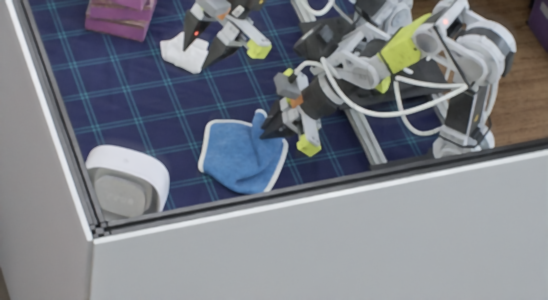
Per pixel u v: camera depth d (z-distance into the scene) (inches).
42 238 75.69
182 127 100.53
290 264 71.36
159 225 66.00
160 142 99.47
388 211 70.71
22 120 75.04
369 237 71.88
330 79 92.38
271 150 99.00
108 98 101.31
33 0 106.18
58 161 68.01
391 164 99.44
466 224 73.94
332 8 109.52
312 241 70.49
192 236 66.93
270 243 69.44
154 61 103.98
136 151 98.73
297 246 70.38
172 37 105.64
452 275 77.27
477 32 87.58
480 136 93.15
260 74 104.48
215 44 89.39
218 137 99.90
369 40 94.90
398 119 103.48
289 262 71.20
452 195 71.52
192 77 103.49
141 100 101.58
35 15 105.29
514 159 71.10
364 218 70.48
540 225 76.41
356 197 68.93
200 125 100.85
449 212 72.57
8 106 78.30
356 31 95.02
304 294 73.84
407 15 101.24
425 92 103.96
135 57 103.99
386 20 100.53
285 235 69.35
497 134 146.75
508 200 73.55
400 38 90.46
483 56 87.12
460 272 77.31
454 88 90.01
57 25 104.96
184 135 100.12
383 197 69.67
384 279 75.30
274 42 106.60
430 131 94.05
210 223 66.64
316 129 96.62
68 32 104.67
